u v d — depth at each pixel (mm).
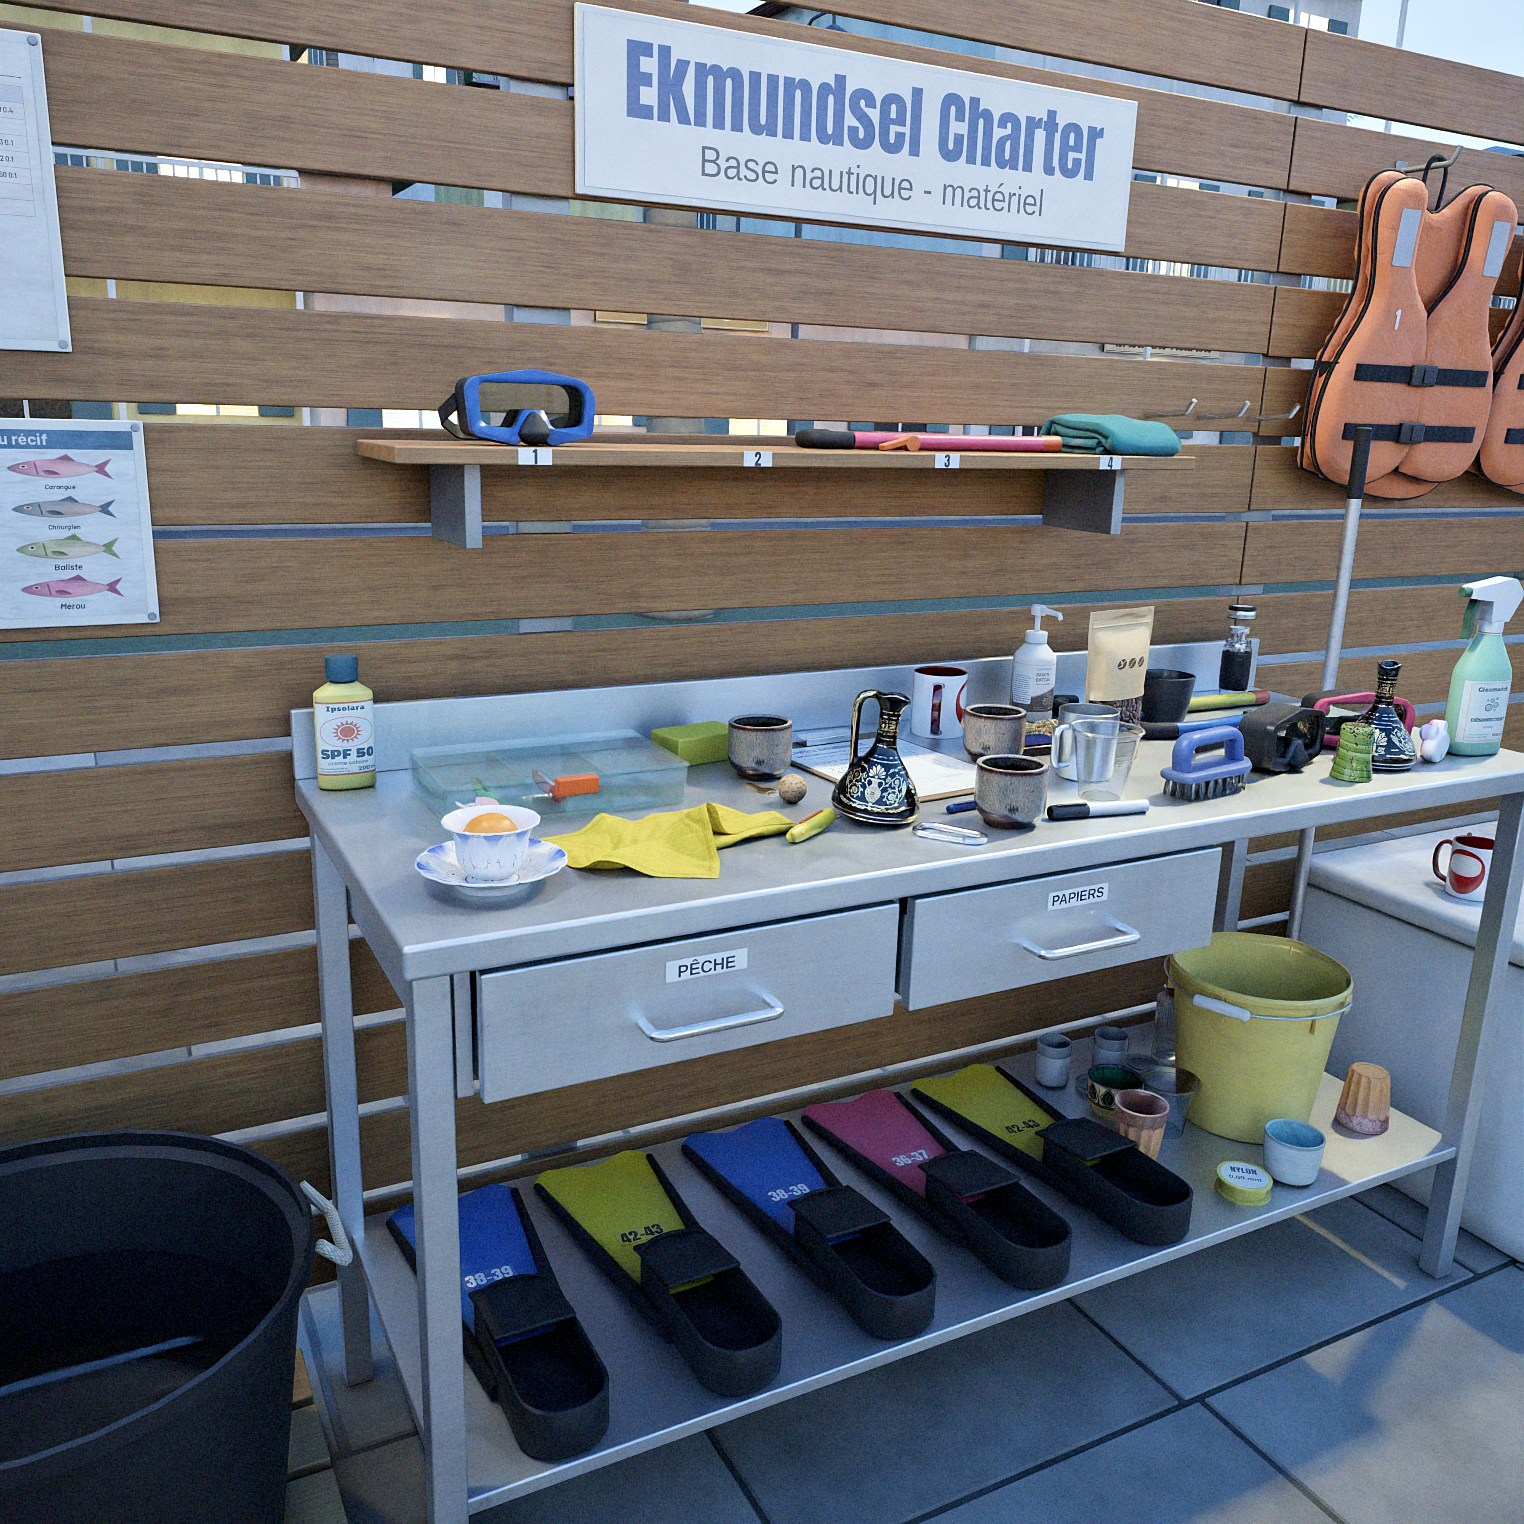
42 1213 1515
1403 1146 2096
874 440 1798
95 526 1510
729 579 1912
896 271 1920
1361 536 2522
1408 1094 2359
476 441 1683
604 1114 2031
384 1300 1667
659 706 1869
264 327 1548
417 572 1700
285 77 1497
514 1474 1402
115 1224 1541
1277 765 1810
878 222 1877
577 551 1794
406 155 1576
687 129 1716
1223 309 2227
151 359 1502
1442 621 2697
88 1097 1663
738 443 1868
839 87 1800
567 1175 1937
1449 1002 2270
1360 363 2260
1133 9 2003
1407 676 2686
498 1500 1384
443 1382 1308
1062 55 1965
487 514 1724
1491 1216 2237
